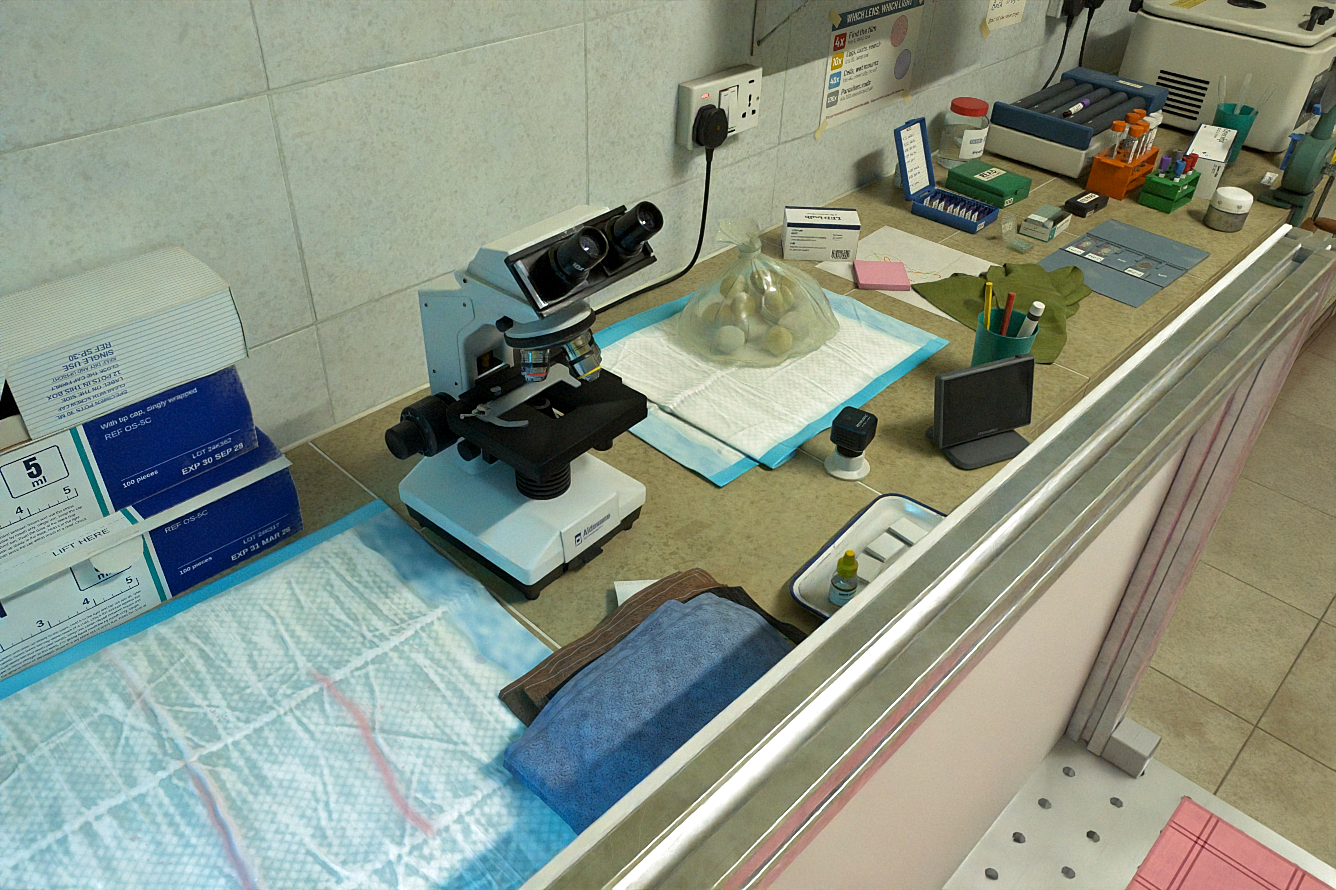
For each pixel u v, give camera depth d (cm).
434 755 83.4
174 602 96.1
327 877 74.4
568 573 101.4
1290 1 210.1
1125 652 98.7
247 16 91.9
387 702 87.6
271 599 96.2
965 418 116.8
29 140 83.6
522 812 79.5
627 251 81.6
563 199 130.7
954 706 64.0
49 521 87.3
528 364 87.0
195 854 75.8
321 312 111.6
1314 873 95.9
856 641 41.2
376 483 111.5
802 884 55.9
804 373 131.2
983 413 117.7
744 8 139.6
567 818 77.4
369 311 116.2
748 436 118.9
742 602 96.8
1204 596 227.5
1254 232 172.5
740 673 83.1
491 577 100.6
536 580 95.3
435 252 119.4
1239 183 189.9
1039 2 201.5
